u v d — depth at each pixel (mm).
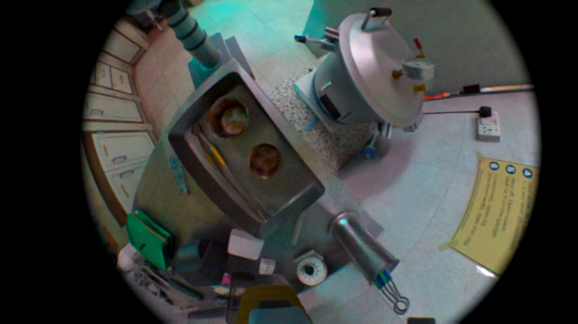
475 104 232
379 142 638
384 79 207
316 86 411
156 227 128
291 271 265
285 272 260
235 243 194
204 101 151
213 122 161
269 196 228
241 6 740
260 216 225
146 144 500
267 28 887
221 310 172
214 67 621
